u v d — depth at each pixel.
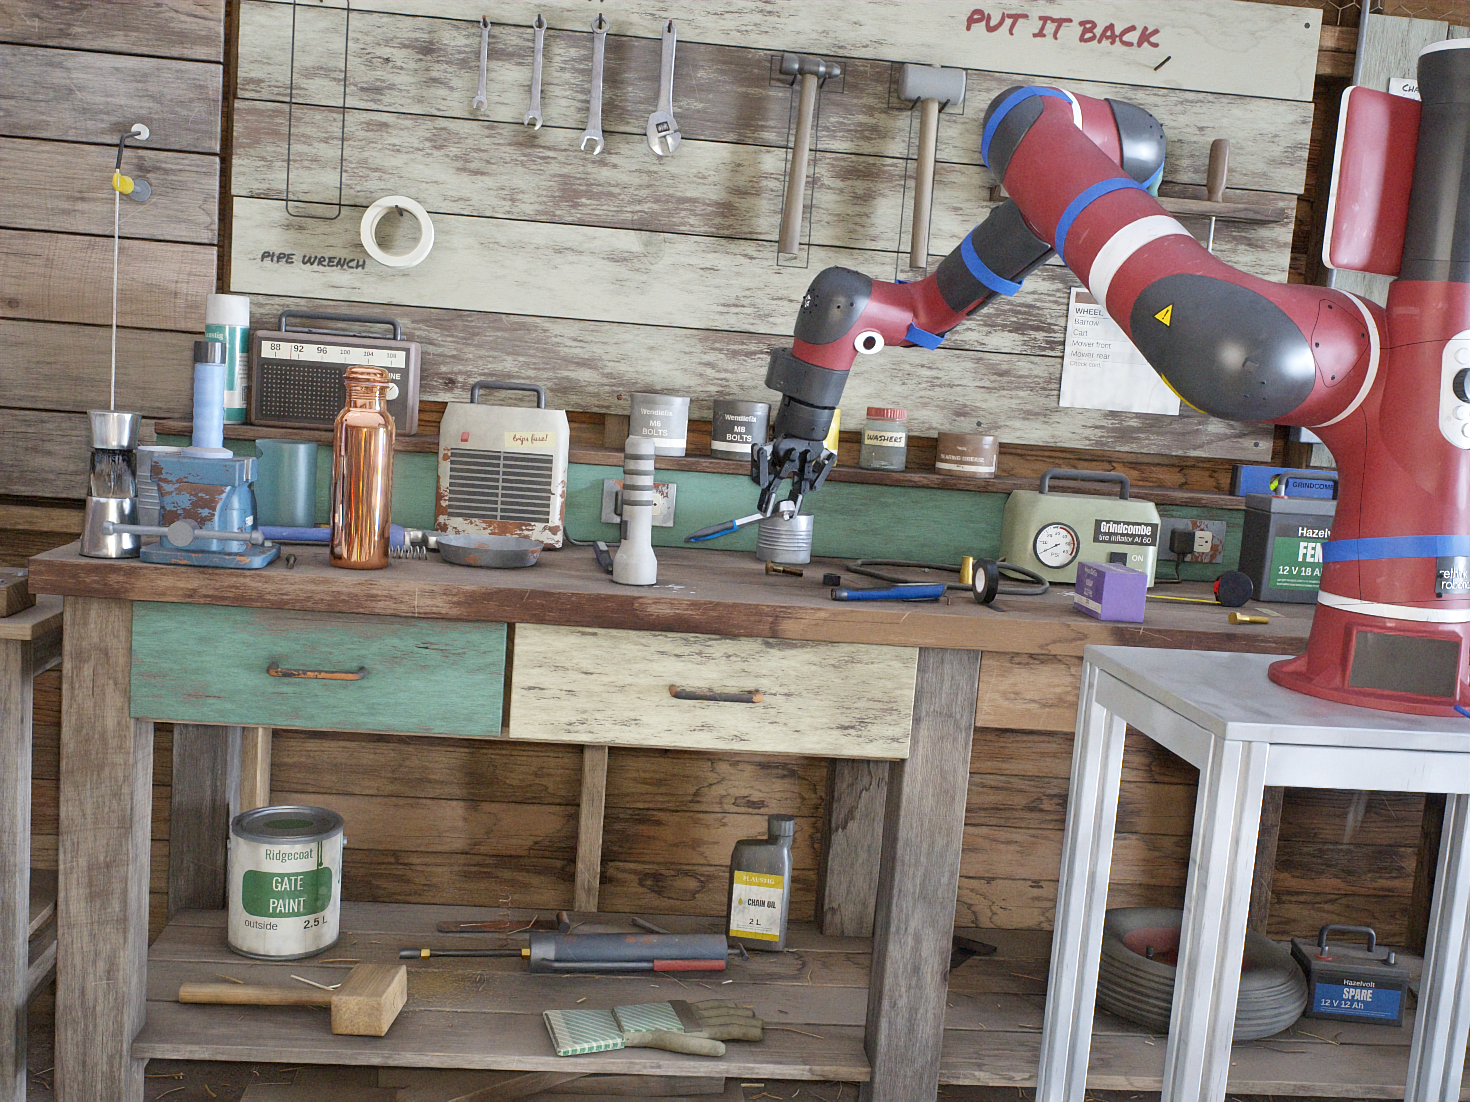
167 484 1.748
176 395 2.367
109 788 1.853
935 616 1.875
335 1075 2.340
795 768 2.647
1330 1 2.542
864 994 2.251
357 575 1.826
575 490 2.320
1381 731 1.247
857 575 2.180
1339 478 1.432
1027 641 1.890
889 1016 1.978
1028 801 2.690
